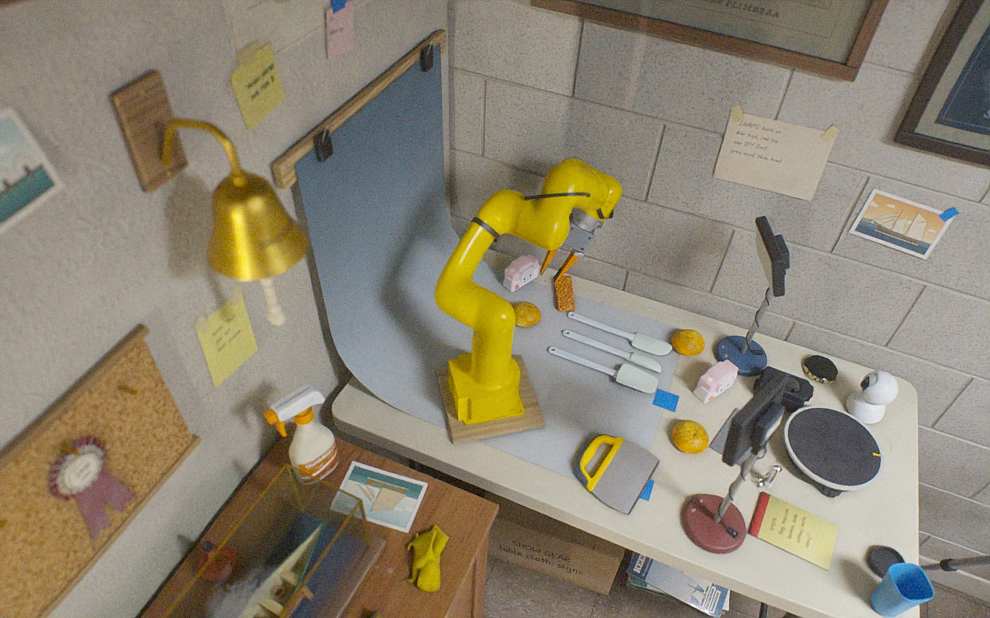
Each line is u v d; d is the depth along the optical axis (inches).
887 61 44.93
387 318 58.02
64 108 26.54
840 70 45.89
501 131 60.99
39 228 27.17
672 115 53.67
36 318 28.33
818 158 51.16
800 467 51.60
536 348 60.75
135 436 35.84
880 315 58.02
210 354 40.43
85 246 29.63
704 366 60.39
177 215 34.45
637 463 52.49
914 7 42.27
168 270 35.07
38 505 30.89
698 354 61.38
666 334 62.88
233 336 41.96
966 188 48.21
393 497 47.52
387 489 47.92
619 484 51.08
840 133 49.41
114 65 28.06
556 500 50.22
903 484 52.69
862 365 62.23
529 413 54.97
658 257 63.31
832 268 56.94
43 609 33.29
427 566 43.31
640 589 74.89
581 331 62.56
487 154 63.28
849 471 51.40
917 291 55.22
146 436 36.68
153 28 29.31
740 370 59.53
